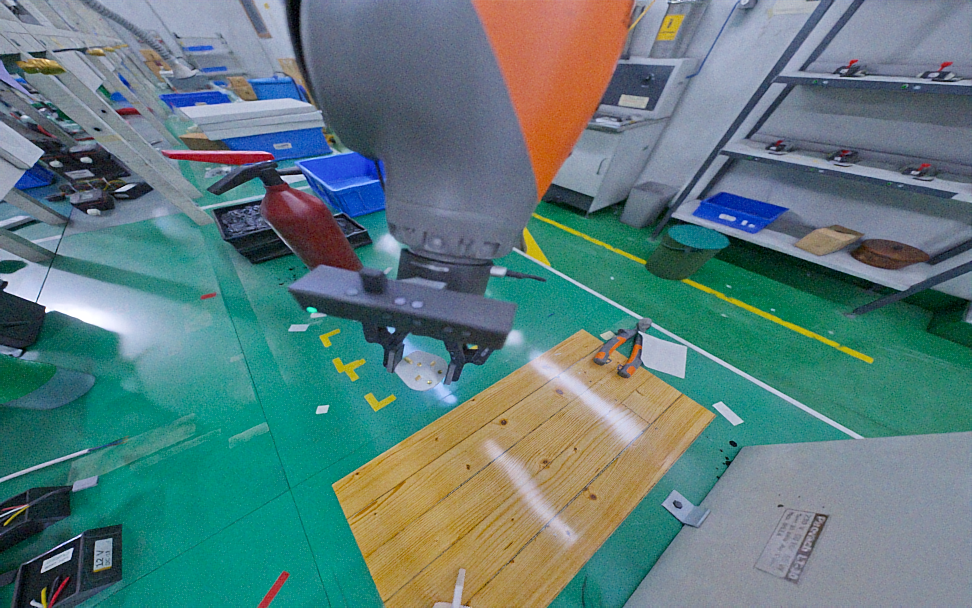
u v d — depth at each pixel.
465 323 0.143
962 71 1.067
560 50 0.117
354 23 0.114
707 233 1.596
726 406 0.426
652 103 1.745
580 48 0.120
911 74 1.144
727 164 1.775
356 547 0.309
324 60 0.121
